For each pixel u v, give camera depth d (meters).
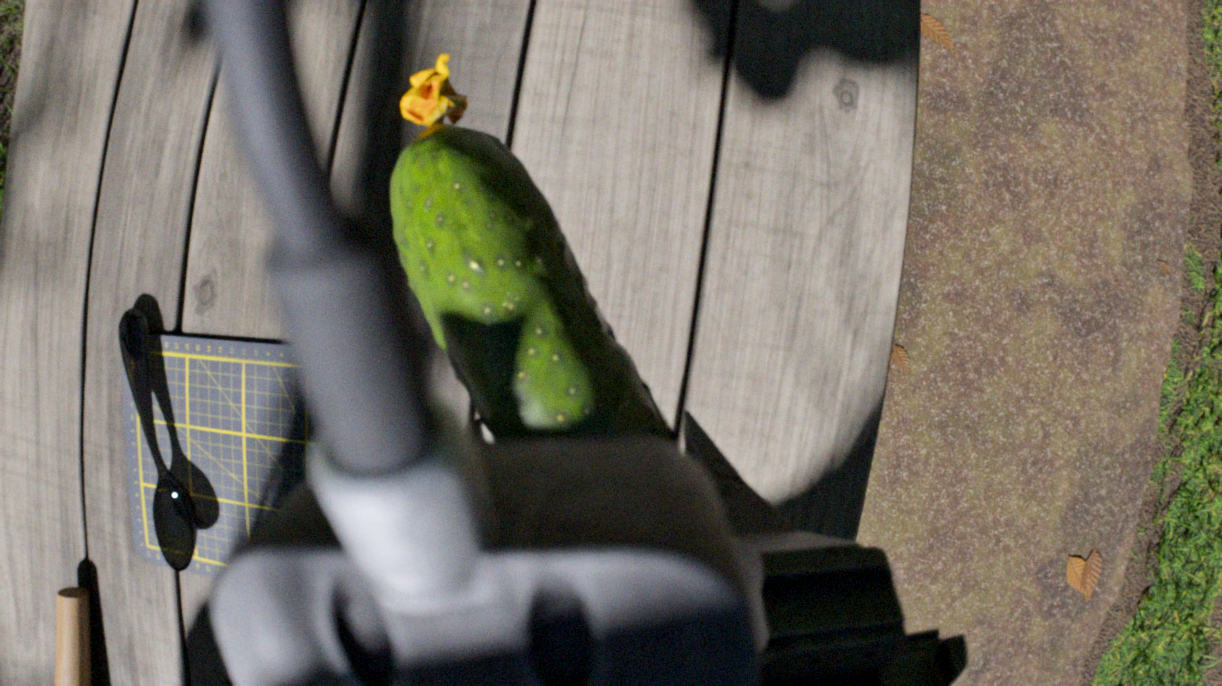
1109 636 1.194
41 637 0.433
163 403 0.412
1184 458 1.165
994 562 1.184
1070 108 1.122
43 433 0.420
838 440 0.408
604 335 0.195
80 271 0.411
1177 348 1.150
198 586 0.424
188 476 0.415
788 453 0.409
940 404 1.166
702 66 0.395
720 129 0.411
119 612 0.428
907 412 1.168
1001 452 1.170
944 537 1.182
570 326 0.186
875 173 0.397
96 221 0.414
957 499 1.177
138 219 0.407
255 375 0.409
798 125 0.396
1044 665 1.198
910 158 0.396
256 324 0.410
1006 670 1.200
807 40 0.392
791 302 0.403
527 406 0.180
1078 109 1.122
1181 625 1.190
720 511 0.062
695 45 0.394
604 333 0.195
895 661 0.133
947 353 1.160
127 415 0.413
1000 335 1.155
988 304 1.152
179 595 0.430
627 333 0.406
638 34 0.394
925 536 1.183
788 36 0.392
